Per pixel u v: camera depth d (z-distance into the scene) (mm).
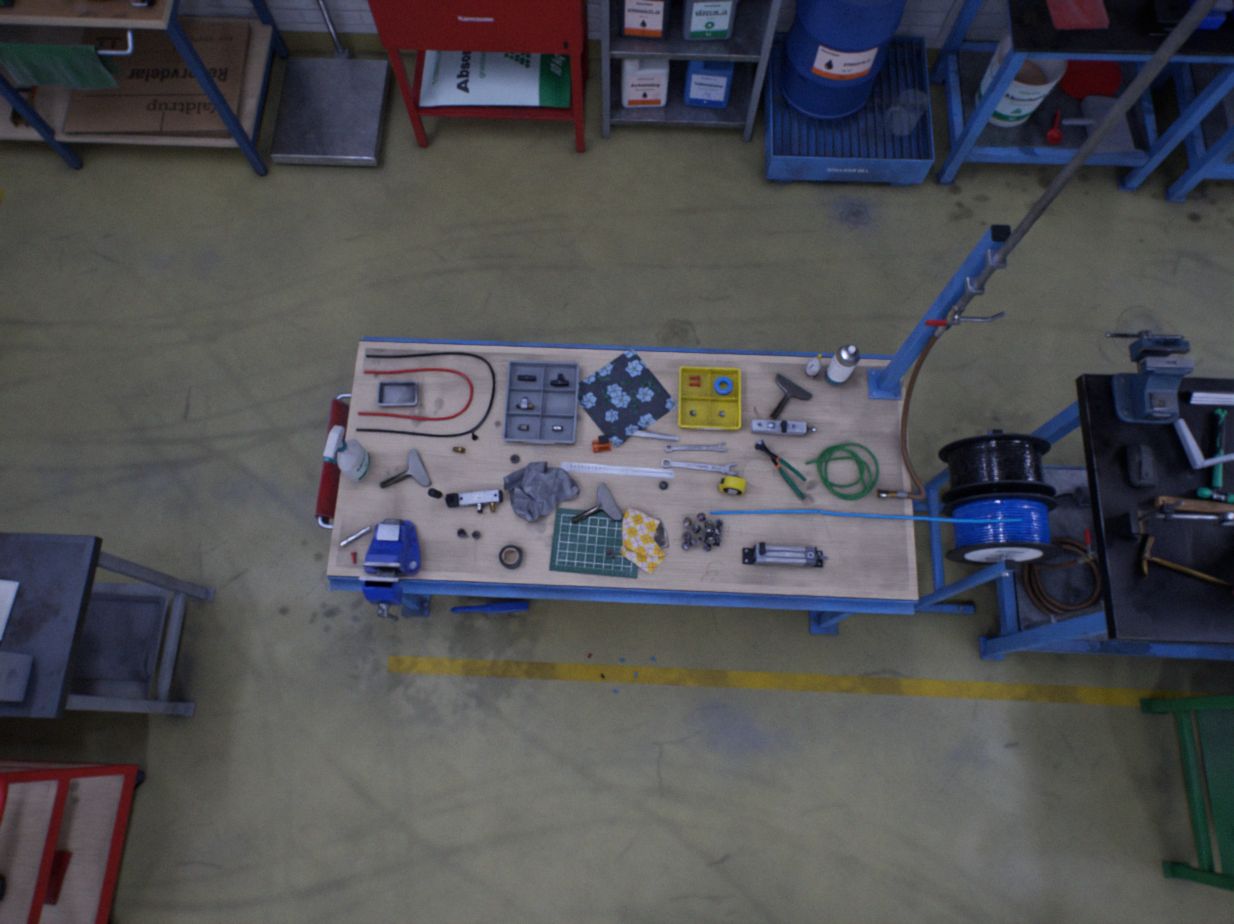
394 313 3571
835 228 3669
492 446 2466
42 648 2389
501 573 2357
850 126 3589
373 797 3016
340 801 3013
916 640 3156
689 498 2414
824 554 2363
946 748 3045
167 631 3016
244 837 2983
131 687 2941
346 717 3097
